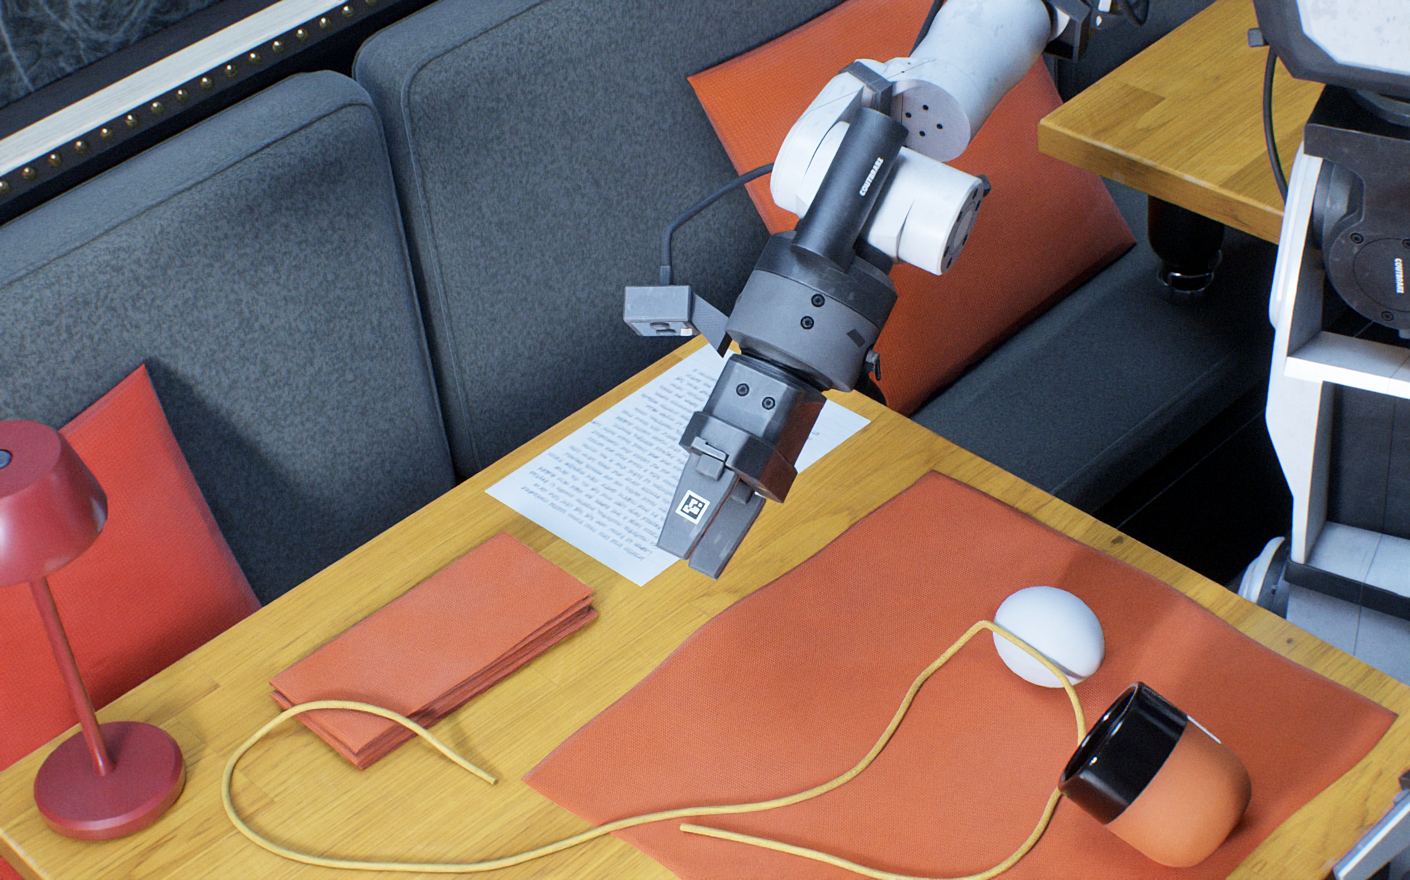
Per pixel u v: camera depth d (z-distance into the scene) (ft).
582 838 5.019
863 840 4.961
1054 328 7.880
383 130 6.613
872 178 4.830
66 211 6.102
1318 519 5.616
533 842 5.040
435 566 5.765
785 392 4.853
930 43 5.242
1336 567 5.579
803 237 4.822
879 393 6.986
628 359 7.651
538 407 7.442
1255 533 8.647
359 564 5.796
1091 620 5.163
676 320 4.994
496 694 5.401
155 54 6.473
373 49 6.668
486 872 4.985
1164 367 7.703
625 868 4.961
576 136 7.102
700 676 5.385
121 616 6.030
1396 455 5.488
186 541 6.181
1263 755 5.041
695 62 7.337
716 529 5.106
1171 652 5.309
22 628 5.876
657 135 7.345
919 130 5.227
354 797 5.187
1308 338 5.501
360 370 6.856
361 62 6.685
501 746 5.271
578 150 7.131
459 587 5.598
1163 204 7.703
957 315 7.615
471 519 5.891
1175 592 5.457
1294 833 4.867
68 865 5.098
